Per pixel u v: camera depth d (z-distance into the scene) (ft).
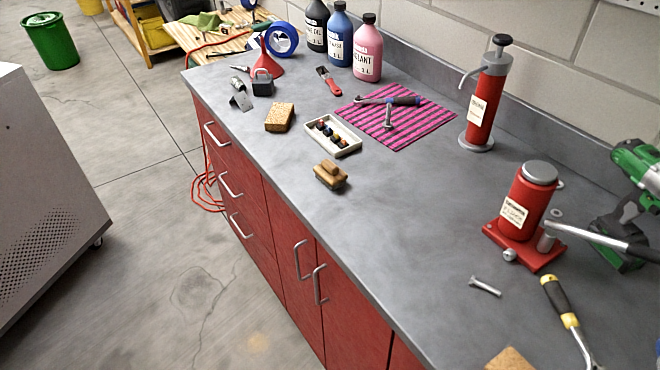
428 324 2.413
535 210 2.540
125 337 5.581
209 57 5.683
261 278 6.194
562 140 3.296
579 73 3.038
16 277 5.304
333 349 4.167
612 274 2.617
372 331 2.976
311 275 3.737
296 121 3.961
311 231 3.063
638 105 2.794
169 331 5.624
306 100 4.228
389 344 2.799
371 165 3.458
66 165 5.634
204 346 5.453
